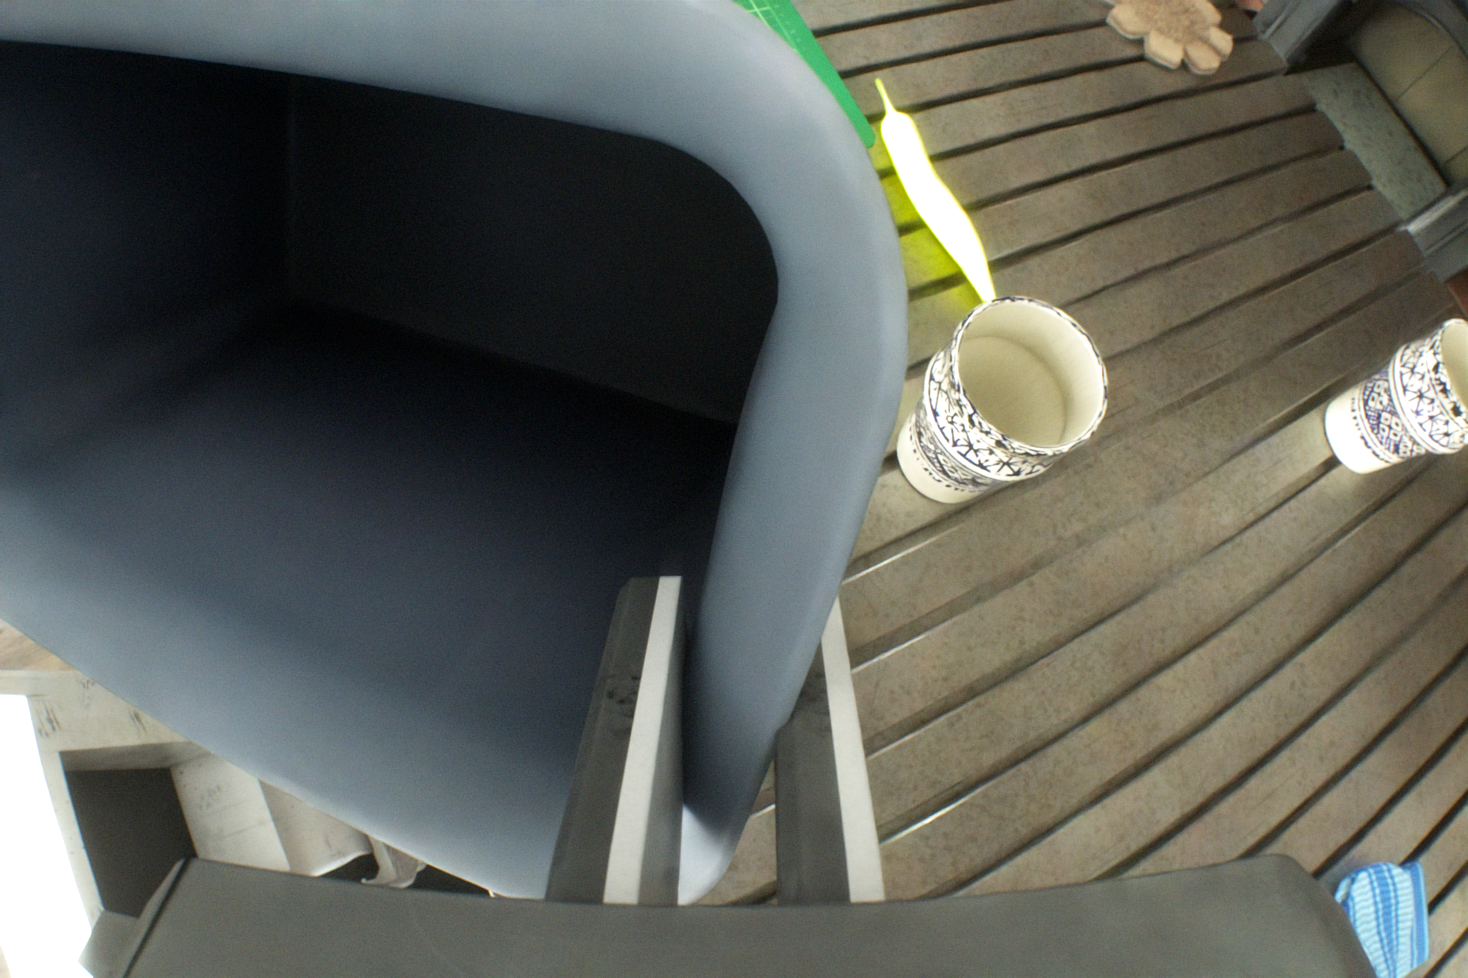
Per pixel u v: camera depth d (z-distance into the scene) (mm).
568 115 79
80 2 73
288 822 429
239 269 216
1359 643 455
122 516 149
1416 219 1007
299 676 133
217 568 145
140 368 188
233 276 215
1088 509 463
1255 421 496
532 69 69
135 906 314
